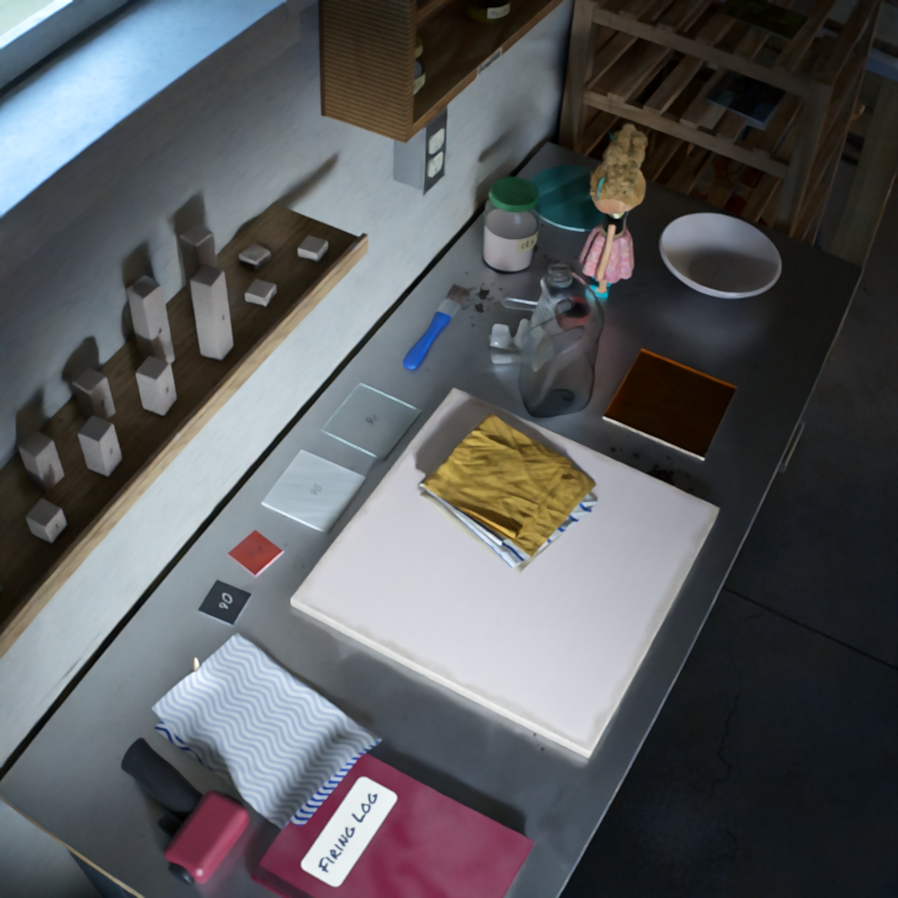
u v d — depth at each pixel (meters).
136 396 1.109
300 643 1.367
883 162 2.364
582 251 1.727
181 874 1.140
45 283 0.997
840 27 2.215
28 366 1.024
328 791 1.224
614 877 1.990
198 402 1.108
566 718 1.301
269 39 1.122
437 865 1.183
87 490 1.035
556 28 1.867
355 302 1.627
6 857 1.328
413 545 1.444
